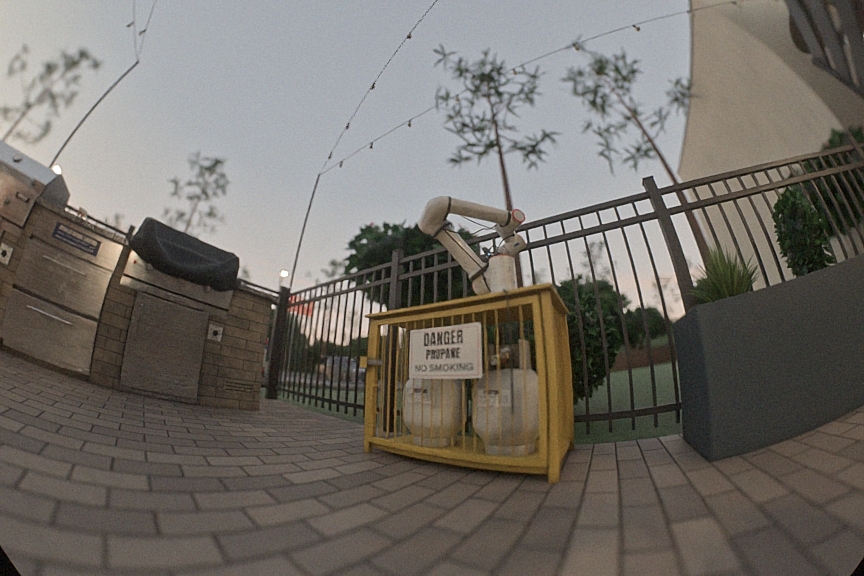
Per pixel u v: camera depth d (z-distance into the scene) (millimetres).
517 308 1106
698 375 609
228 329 1601
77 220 738
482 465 789
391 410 1607
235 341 1625
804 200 455
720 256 738
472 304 1046
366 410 1122
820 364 277
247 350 1688
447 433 1063
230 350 1576
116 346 902
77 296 721
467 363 943
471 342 964
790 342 379
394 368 1728
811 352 314
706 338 575
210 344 1460
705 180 982
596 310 1947
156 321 1157
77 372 649
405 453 959
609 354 1797
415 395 1109
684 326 744
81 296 744
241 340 1667
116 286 967
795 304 393
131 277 1065
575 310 1902
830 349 260
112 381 823
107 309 894
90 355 733
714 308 583
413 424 1071
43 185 519
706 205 965
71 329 655
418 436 1087
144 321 1087
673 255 1006
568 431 958
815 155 515
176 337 1253
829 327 280
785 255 598
